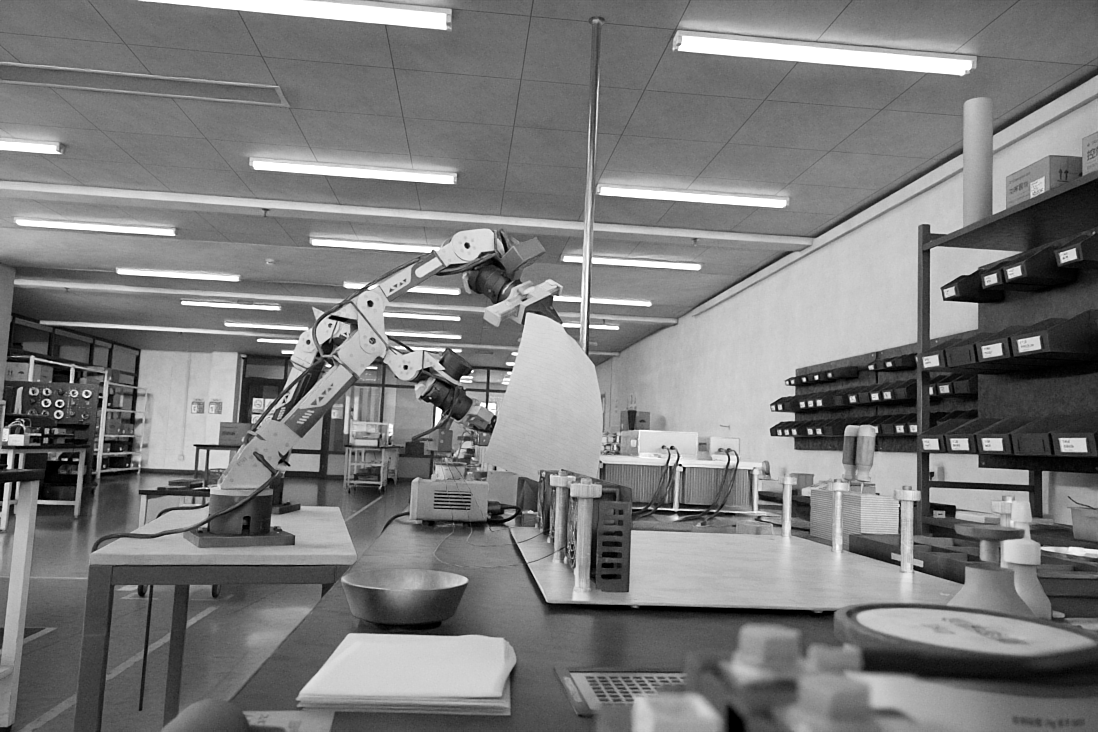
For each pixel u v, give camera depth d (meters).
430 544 1.178
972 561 1.113
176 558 1.184
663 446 2.086
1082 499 3.708
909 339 5.214
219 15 3.545
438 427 1.771
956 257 4.757
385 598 0.623
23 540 2.650
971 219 3.693
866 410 5.675
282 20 3.561
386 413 20.930
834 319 6.297
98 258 8.767
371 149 5.091
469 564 1.001
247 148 5.175
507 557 1.077
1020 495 4.114
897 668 0.159
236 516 1.305
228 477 1.315
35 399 11.861
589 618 0.715
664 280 8.623
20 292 11.276
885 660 0.159
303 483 16.599
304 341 1.860
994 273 3.462
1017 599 0.496
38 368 13.317
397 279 1.452
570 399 1.468
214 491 1.318
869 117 4.305
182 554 1.187
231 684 3.186
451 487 1.428
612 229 6.527
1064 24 3.339
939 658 0.161
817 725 0.126
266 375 21.332
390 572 0.712
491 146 4.948
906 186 5.271
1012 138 4.257
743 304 8.416
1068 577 0.926
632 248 7.308
